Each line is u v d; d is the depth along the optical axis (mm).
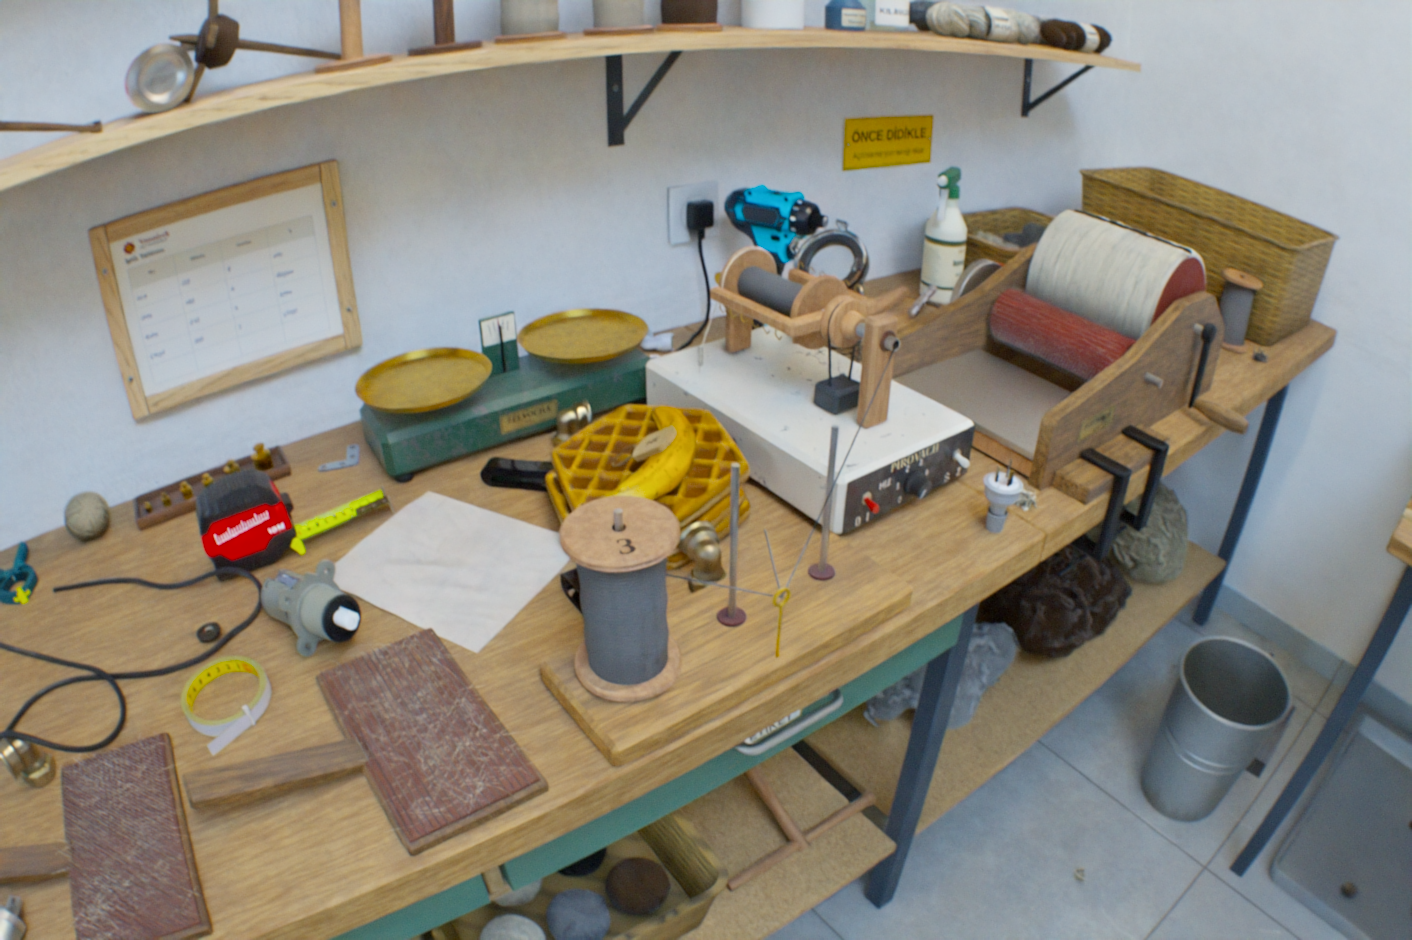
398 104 886
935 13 1067
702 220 1173
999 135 1504
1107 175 1542
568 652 660
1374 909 1108
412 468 903
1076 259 1039
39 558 779
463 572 778
